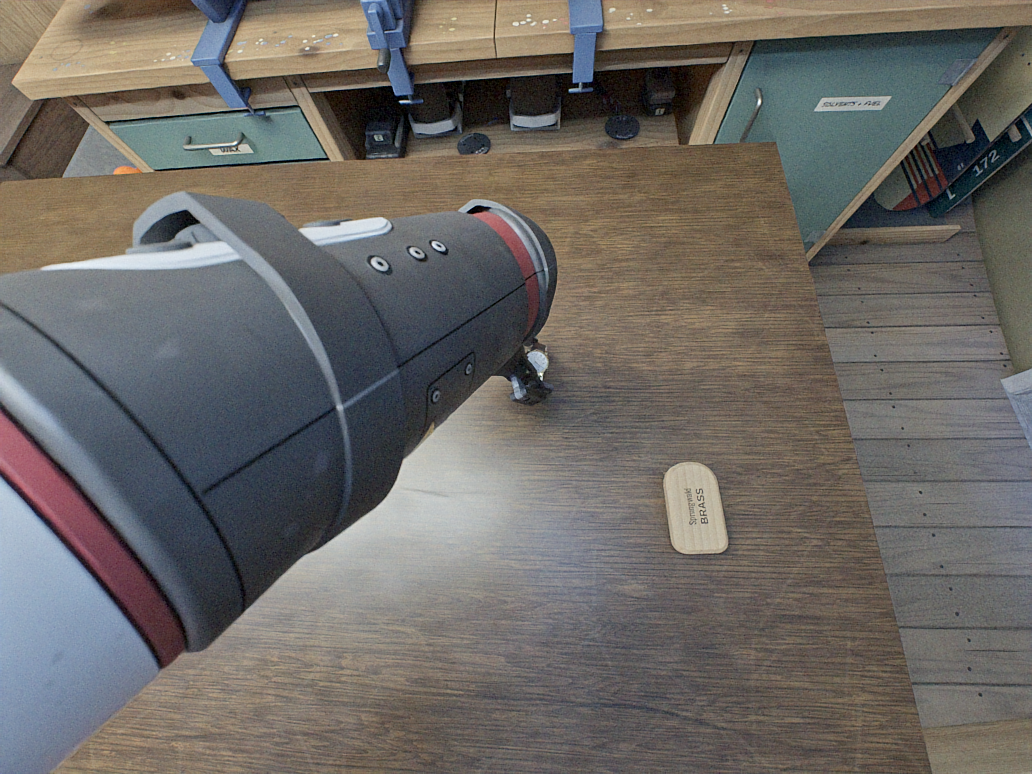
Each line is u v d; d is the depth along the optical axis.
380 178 0.844
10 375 0.060
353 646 0.553
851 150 1.000
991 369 1.366
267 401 0.086
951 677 1.091
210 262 0.098
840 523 0.558
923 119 0.925
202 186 0.878
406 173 0.843
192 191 0.876
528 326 0.238
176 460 0.071
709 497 0.545
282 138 0.996
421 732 0.514
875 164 1.035
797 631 0.519
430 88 1.034
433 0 0.805
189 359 0.078
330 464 0.100
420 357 0.130
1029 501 1.221
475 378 0.173
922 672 1.101
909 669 1.105
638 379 0.652
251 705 0.538
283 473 0.088
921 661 1.109
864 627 0.515
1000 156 1.300
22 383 0.060
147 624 0.071
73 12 0.905
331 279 0.109
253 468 0.082
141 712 0.545
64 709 0.063
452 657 0.540
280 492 0.088
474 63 0.836
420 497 0.615
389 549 0.593
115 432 0.066
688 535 0.531
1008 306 1.394
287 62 0.795
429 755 0.505
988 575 1.170
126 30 0.860
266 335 0.091
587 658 0.528
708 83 1.019
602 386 0.652
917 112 0.906
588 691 0.515
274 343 0.091
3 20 1.217
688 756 0.485
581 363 0.669
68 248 0.848
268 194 0.854
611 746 0.494
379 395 0.111
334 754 0.513
